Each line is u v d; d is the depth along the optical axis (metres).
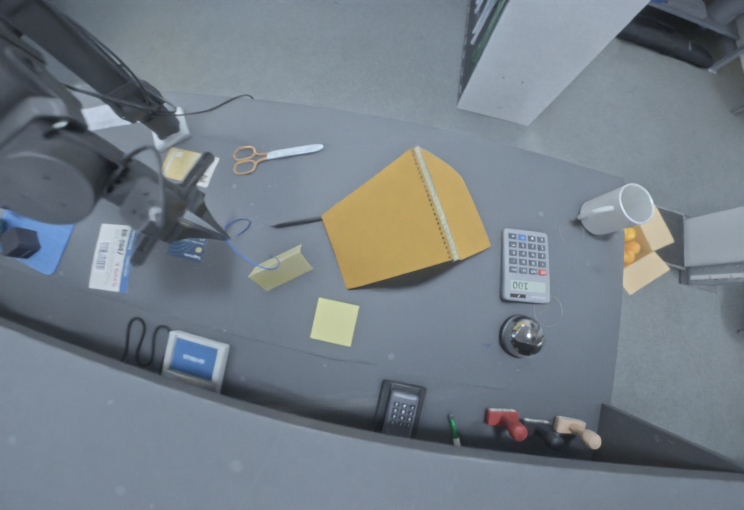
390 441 0.212
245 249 0.472
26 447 0.201
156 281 0.464
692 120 1.481
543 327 0.450
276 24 1.572
